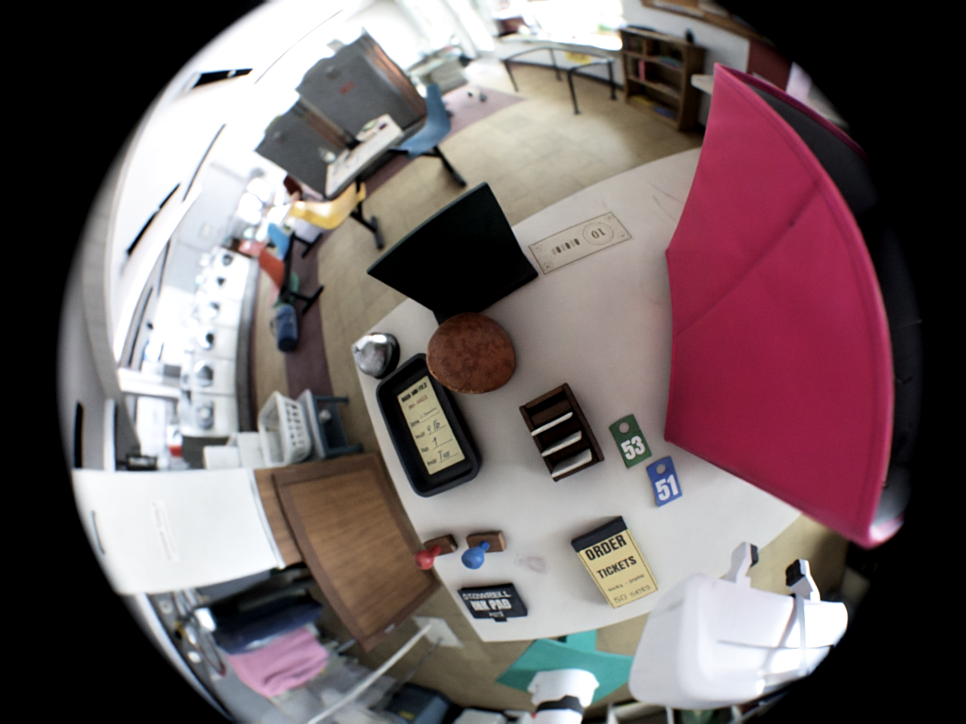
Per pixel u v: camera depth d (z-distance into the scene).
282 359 2.321
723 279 0.130
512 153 1.499
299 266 2.506
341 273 2.015
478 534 0.316
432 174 1.777
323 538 0.838
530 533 0.299
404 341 0.412
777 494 0.059
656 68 0.624
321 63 0.615
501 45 1.502
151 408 2.410
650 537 0.240
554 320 0.325
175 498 0.315
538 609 0.273
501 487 0.323
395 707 0.792
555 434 0.273
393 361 0.402
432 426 0.366
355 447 1.579
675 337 0.259
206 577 0.257
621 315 0.293
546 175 1.368
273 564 0.560
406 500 0.376
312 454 1.296
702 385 0.174
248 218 2.691
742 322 0.109
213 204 3.040
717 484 0.217
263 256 1.419
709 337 0.164
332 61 0.659
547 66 1.523
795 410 0.057
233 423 2.372
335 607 0.621
